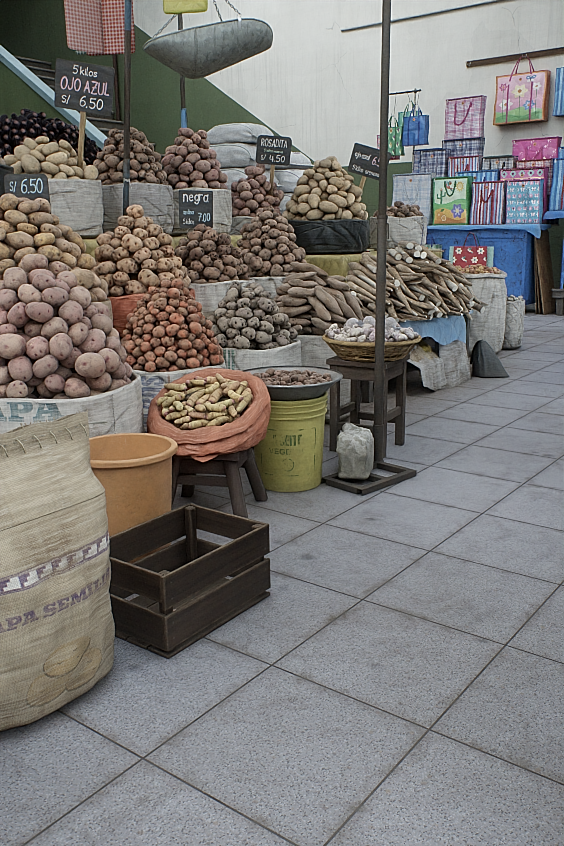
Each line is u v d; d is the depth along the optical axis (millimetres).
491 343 5900
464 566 2308
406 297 4499
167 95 13074
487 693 1684
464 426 3905
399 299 4573
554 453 3428
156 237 3671
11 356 2332
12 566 1502
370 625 1974
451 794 1389
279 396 2855
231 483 2608
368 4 10609
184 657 1839
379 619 2004
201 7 3337
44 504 1583
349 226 5045
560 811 1347
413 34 10312
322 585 2197
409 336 3285
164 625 1808
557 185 8253
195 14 12394
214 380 2766
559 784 1411
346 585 2195
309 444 2940
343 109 11146
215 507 2820
